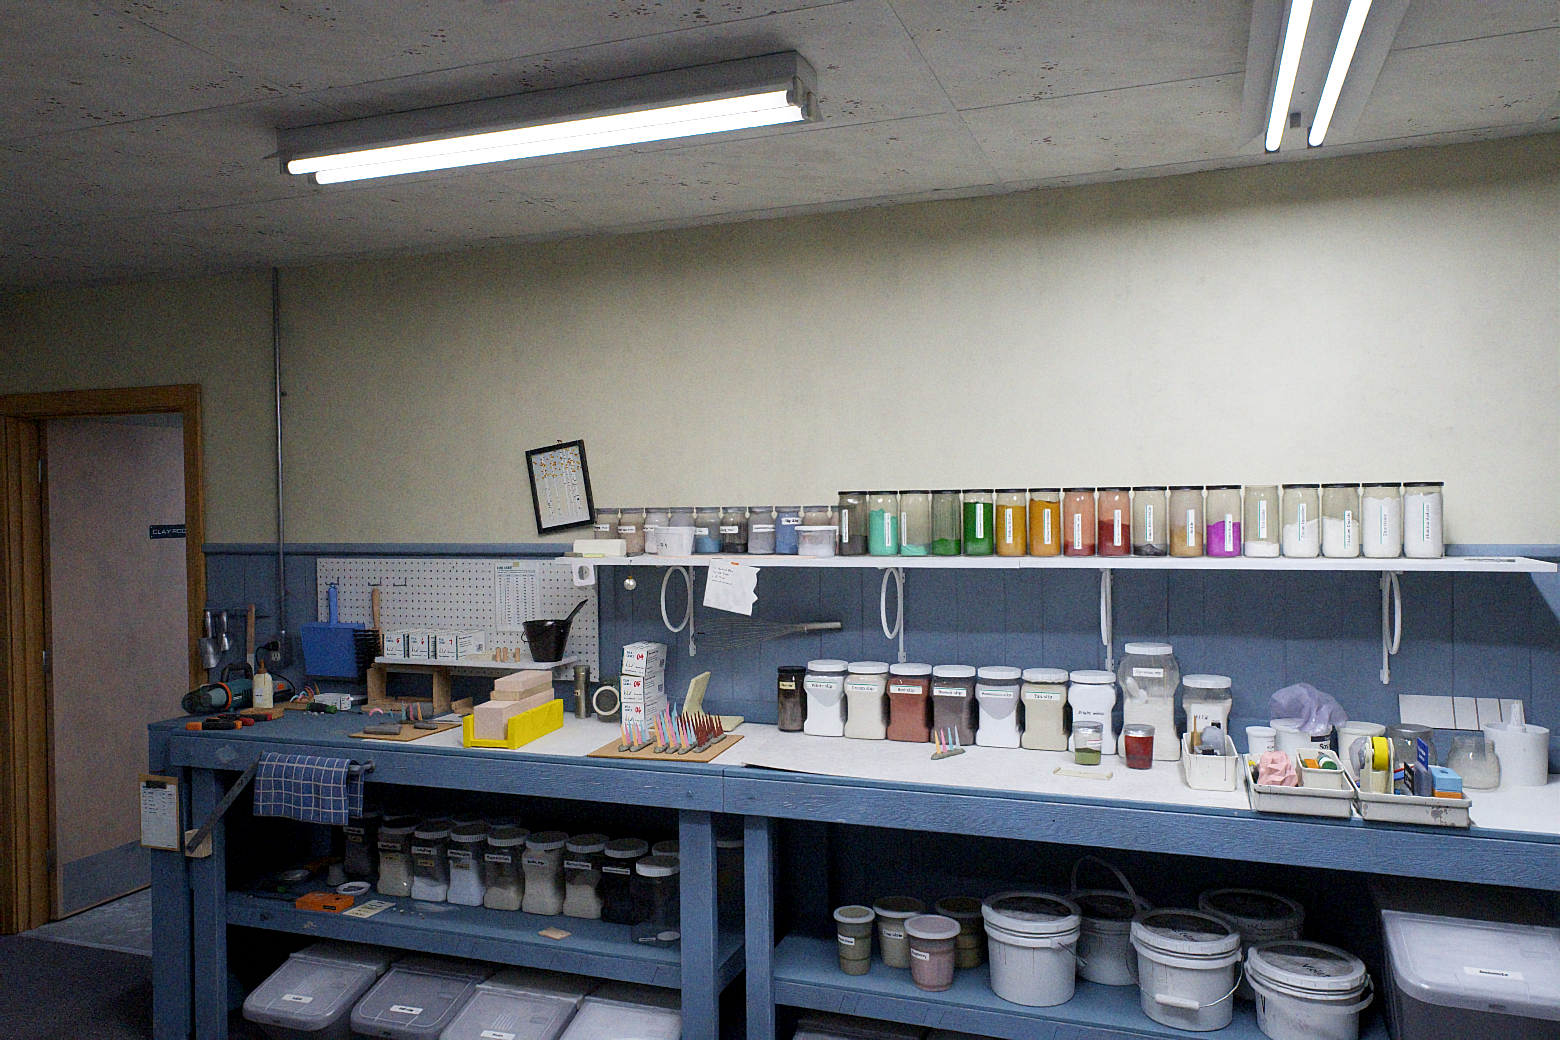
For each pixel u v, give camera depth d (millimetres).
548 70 2214
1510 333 2748
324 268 3967
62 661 4664
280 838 3860
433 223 3404
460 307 3778
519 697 3206
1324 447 2891
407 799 3887
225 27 2007
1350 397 2868
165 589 5120
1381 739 2361
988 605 3186
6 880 4539
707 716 3404
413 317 3843
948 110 2465
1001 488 3173
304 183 2971
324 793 3149
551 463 3652
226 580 4141
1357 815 2356
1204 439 2988
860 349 3305
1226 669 2975
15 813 4536
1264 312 2932
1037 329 3130
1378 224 2839
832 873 3364
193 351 4180
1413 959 2584
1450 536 2800
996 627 3179
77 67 2186
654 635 3549
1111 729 2934
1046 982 2673
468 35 2047
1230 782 2546
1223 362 2968
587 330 3615
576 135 2317
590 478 3624
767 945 2834
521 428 3707
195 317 4173
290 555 4038
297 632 4035
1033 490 2948
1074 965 2725
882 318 3280
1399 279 2825
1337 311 2874
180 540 5195
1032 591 3143
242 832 3709
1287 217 2909
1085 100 2424
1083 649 3099
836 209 3297
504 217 3341
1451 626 2797
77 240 3584
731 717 3384
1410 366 2821
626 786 2918
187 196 3087
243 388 4104
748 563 3083
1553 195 2712
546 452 3657
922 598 3250
